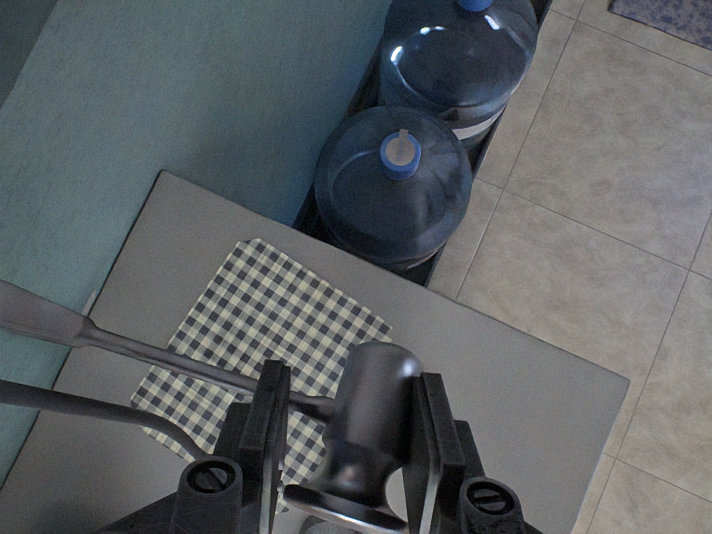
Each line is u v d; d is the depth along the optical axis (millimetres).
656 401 1260
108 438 477
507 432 476
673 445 1248
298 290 489
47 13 302
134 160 456
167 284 492
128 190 468
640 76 1347
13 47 290
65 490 473
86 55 346
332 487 141
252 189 809
